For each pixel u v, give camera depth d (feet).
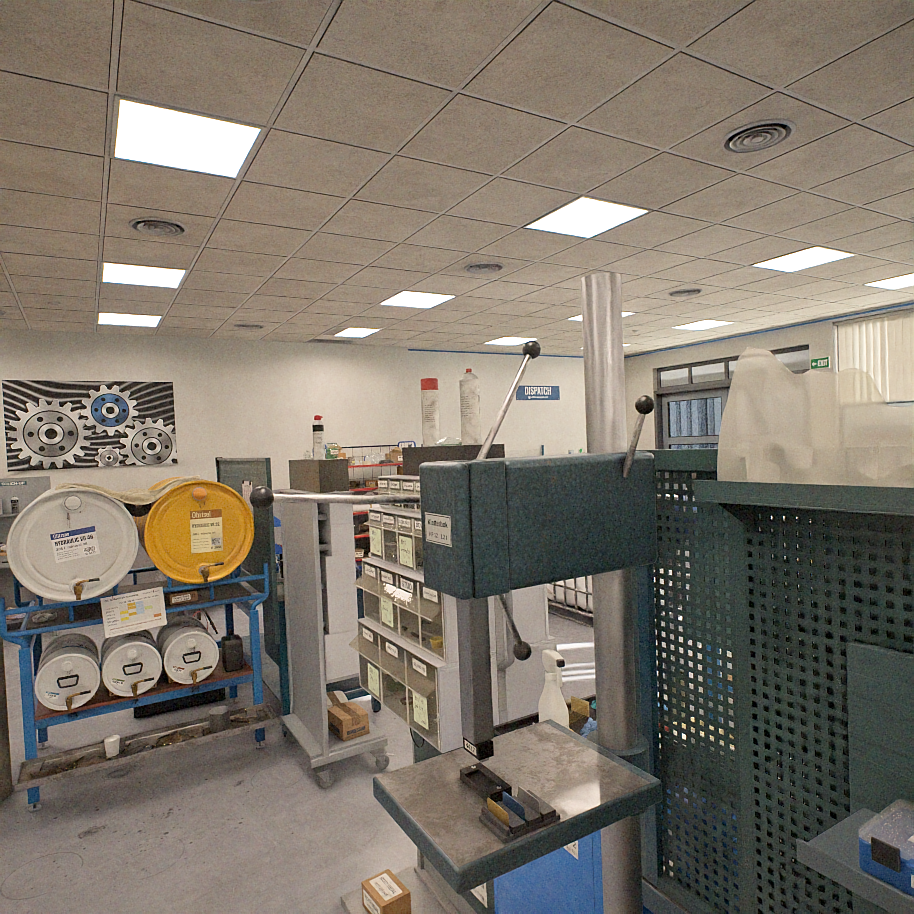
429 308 21.412
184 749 12.554
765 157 10.722
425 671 5.867
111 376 23.567
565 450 34.701
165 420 24.416
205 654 11.881
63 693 10.729
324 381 27.738
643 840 4.137
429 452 6.990
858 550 2.873
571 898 4.810
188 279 16.689
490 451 6.511
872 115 9.439
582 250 15.598
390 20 6.869
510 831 2.851
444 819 3.014
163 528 11.389
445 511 3.045
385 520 6.997
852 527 2.891
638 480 3.539
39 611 11.632
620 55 7.677
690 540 3.763
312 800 10.535
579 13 6.883
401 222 13.101
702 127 9.577
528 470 3.149
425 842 2.899
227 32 6.953
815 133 9.925
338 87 8.096
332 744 11.240
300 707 12.237
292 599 12.330
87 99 8.128
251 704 14.649
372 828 9.692
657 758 4.034
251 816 10.148
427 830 2.934
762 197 12.564
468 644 3.154
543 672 6.284
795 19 7.140
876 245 16.243
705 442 32.412
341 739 11.386
